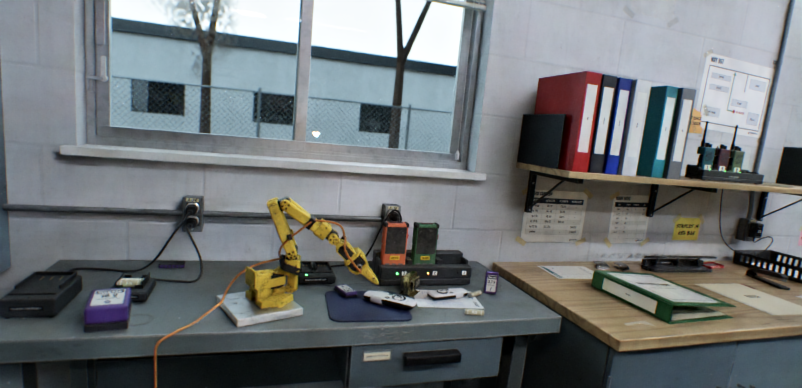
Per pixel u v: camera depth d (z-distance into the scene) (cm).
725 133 190.6
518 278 148.6
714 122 187.3
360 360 103.1
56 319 89.6
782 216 211.7
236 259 138.4
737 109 189.9
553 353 131.4
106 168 123.1
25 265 121.4
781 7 187.4
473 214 160.5
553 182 168.3
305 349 149.0
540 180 166.4
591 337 116.9
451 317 110.7
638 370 113.3
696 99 182.3
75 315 92.2
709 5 175.6
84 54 122.5
